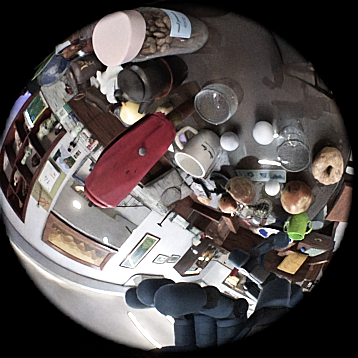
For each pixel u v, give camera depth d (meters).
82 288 0.657
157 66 0.138
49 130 0.603
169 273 2.183
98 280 1.058
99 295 0.789
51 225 0.656
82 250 0.944
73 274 0.715
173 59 0.140
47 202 0.649
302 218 0.155
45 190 0.630
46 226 0.588
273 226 0.275
